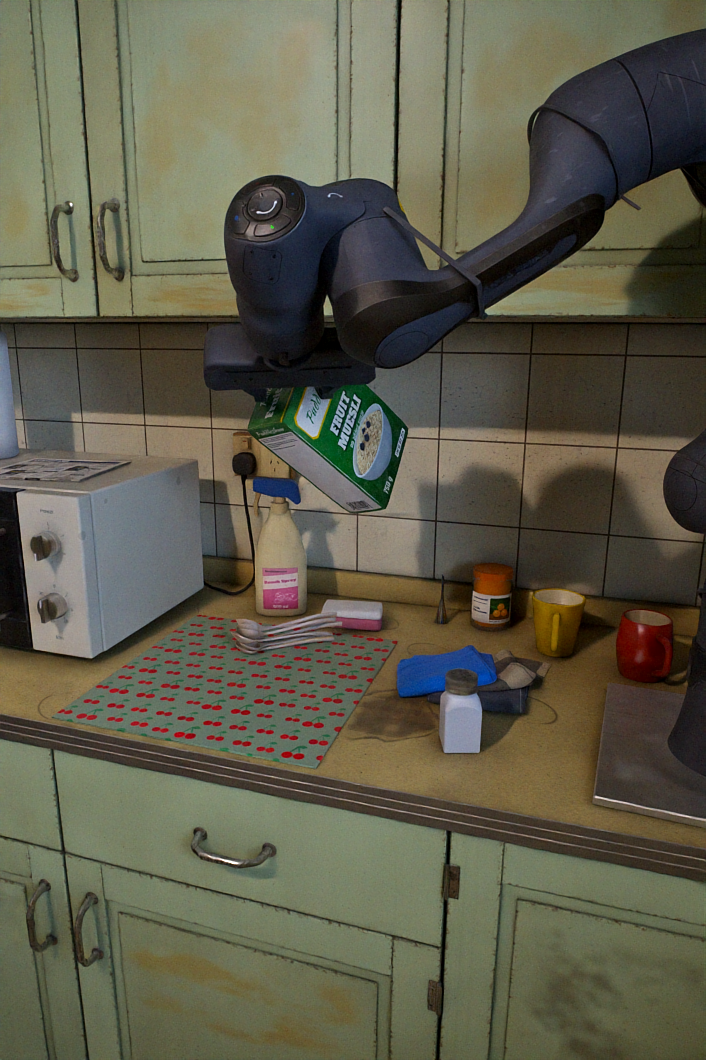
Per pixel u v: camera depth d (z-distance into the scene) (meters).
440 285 0.642
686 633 1.271
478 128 0.908
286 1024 0.988
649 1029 0.820
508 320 1.125
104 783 0.980
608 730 0.945
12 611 1.151
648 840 0.756
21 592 1.144
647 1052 0.828
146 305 1.102
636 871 0.778
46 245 1.131
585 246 0.904
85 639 1.127
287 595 1.337
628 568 1.288
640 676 1.093
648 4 0.824
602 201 0.642
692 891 0.764
